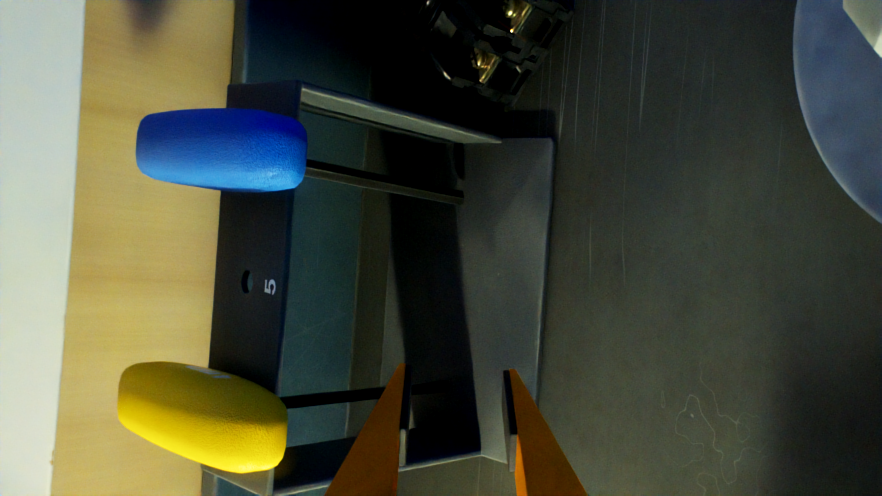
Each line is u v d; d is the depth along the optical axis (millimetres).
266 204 338
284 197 331
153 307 425
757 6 349
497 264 428
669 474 366
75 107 354
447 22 393
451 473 448
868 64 303
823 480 325
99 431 409
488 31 383
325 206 482
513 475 421
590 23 402
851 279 321
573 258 402
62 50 349
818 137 312
